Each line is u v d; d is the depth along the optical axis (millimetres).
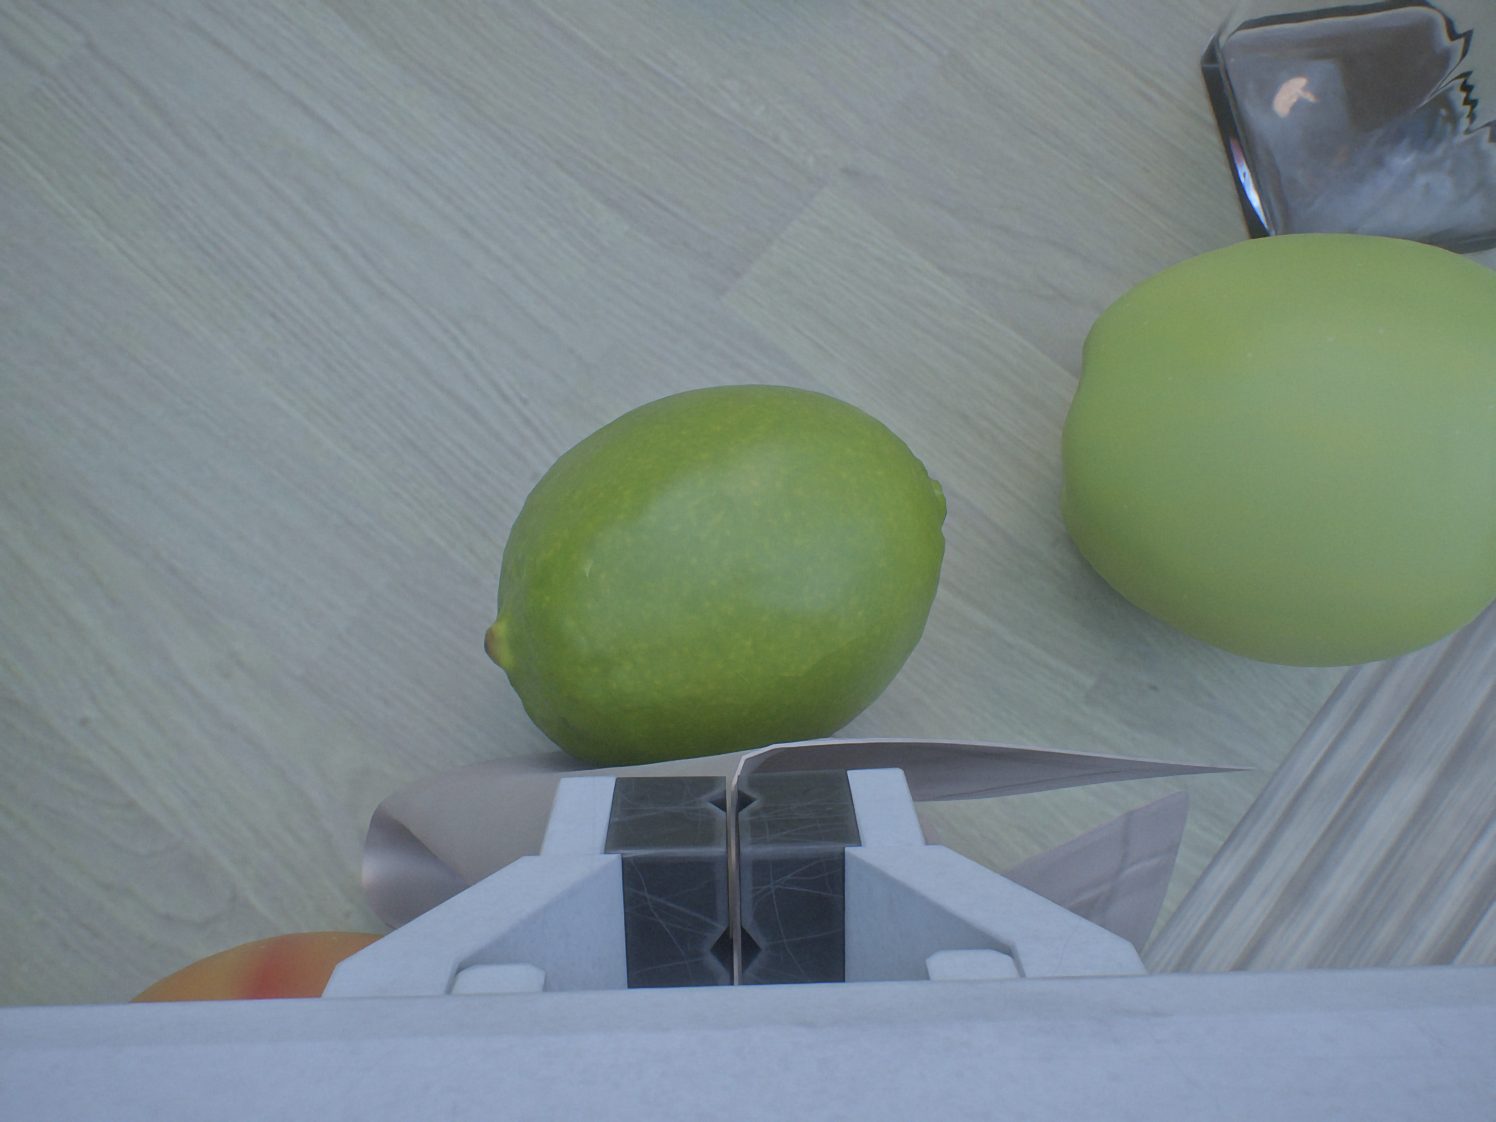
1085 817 242
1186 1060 67
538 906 98
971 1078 66
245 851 229
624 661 184
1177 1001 72
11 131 254
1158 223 269
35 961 222
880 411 256
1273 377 193
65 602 235
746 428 192
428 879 224
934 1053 67
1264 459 193
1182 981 74
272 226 254
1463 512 188
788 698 189
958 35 275
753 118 267
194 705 233
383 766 234
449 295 254
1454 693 255
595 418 251
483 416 249
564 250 257
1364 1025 69
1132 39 278
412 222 256
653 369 254
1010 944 91
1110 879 148
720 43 270
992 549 251
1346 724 252
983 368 259
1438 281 196
